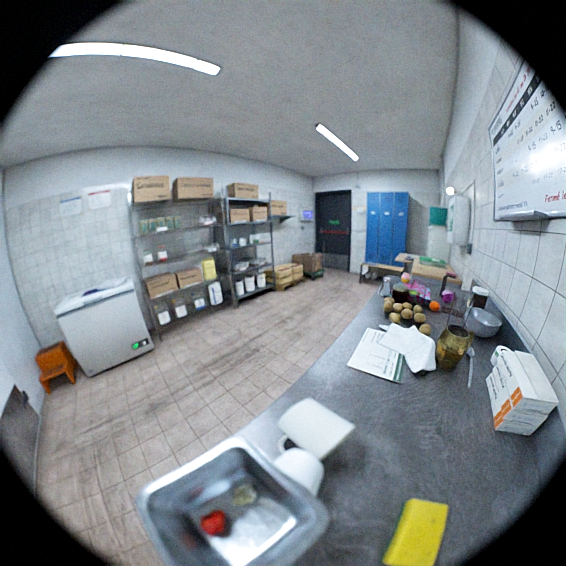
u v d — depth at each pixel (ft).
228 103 3.898
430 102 2.730
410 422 0.803
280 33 1.433
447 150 4.718
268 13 0.900
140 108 2.761
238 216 8.300
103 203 4.507
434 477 0.423
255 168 9.955
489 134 1.155
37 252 2.616
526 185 0.691
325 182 13.994
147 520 0.174
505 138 0.792
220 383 4.557
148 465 1.953
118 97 1.890
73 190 3.321
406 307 2.133
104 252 5.023
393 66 1.912
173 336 6.694
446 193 6.212
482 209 2.182
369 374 1.283
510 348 0.924
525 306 0.859
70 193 3.255
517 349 0.799
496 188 1.447
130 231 5.742
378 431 0.809
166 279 6.236
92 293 3.951
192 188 6.193
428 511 0.242
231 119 4.914
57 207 2.964
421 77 1.915
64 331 2.912
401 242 10.233
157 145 5.375
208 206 8.278
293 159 10.027
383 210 10.395
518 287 1.034
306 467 0.528
